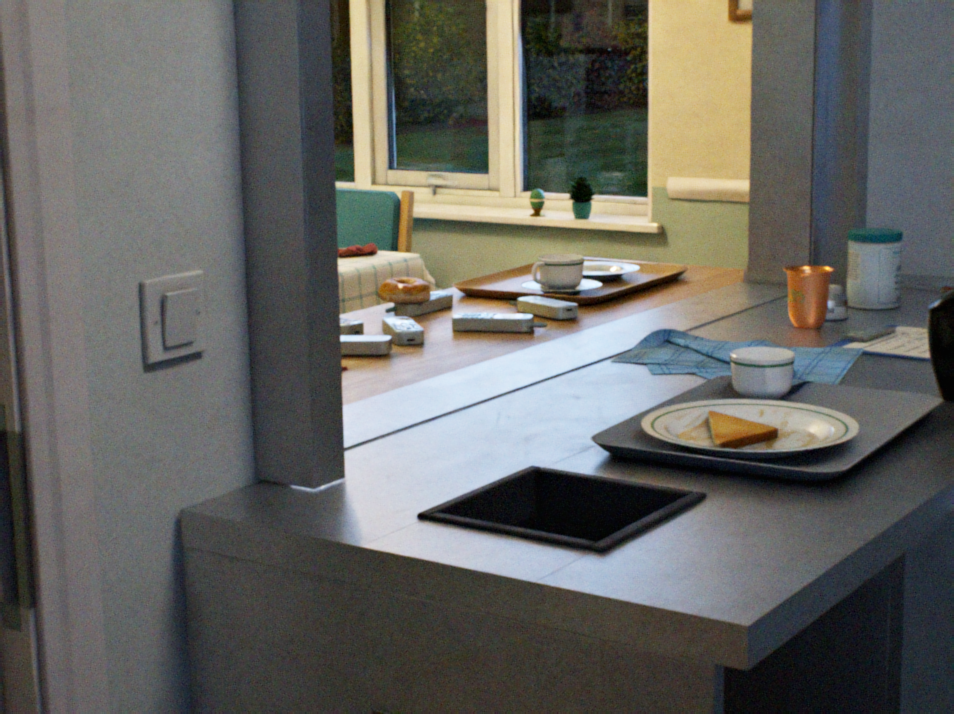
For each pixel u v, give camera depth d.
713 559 1.556
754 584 1.486
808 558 1.554
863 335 2.562
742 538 1.617
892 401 2.140
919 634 1.820
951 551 1.885
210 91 1.732
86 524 1.624
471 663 1.559
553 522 2.005
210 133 1.738
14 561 1.623
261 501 1.768
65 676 1.627
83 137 1.595
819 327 2.699
